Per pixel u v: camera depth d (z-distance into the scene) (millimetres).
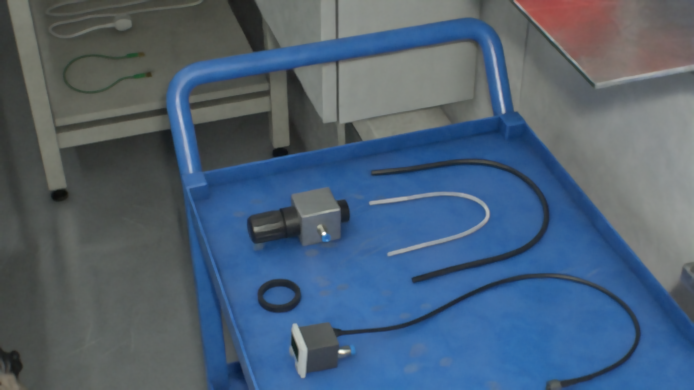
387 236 1098
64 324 2136
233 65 1162
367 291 1032
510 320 999
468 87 1474
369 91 1426
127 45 2583
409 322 988
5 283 2234
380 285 1039
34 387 2003
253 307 1016
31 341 2099
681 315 979
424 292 1031
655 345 972
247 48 2568
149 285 2226
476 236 1097
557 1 650
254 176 1179
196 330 2120
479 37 1237
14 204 2447
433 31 1219
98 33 2632
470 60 1448
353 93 1419
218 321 1261
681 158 1017
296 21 1470
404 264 1063
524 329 990
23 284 2231
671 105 1016
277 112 2498
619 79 578
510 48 1340
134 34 2627
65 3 2750
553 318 1001
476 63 1456
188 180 1142
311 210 1069
